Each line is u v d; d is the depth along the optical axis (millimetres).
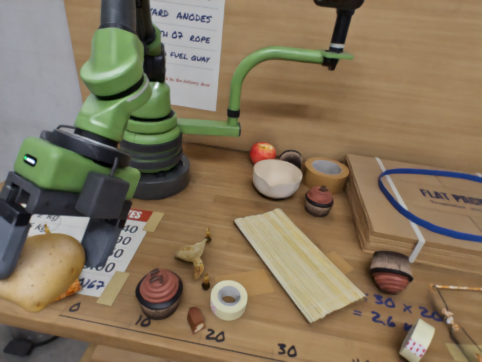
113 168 253
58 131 242
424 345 360
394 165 773
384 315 445
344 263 529
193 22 731
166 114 607
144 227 564
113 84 246
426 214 590
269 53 582
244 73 609
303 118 812
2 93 933
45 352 1175
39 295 239
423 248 530
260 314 428
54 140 242
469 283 515
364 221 582
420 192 664
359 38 693
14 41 840
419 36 673
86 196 240
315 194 626
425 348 358
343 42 560
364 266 528
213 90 811
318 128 820
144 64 540
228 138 879
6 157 1068
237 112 653
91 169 247
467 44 667
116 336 384
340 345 399
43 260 248
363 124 795
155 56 540
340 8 491
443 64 694
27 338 1157
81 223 559
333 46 565
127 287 448
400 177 718
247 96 805
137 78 259
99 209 241
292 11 686
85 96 881
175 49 770
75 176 237
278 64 751
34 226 542
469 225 571
